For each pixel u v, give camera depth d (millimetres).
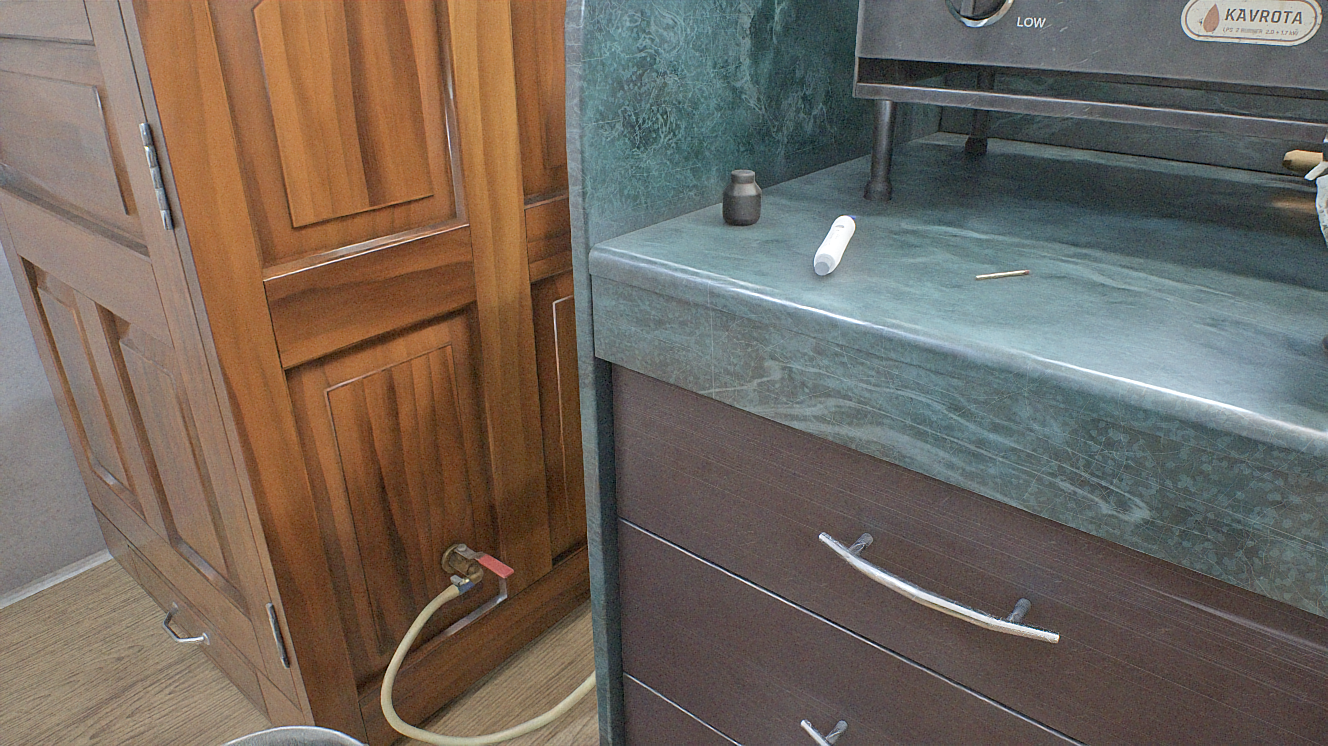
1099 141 997
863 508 596
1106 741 532
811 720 707
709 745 814
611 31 613
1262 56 569
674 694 822
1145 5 600
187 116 751
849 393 548
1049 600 525
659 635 804
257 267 841
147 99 736
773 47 775
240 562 1021
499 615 1278
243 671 1197
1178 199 790
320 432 960
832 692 679
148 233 845
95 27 760
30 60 943
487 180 1036
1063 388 454
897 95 733
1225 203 778
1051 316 520
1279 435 395
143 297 922
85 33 781
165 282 860
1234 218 730
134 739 1211
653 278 623
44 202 1097
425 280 1005
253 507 918
